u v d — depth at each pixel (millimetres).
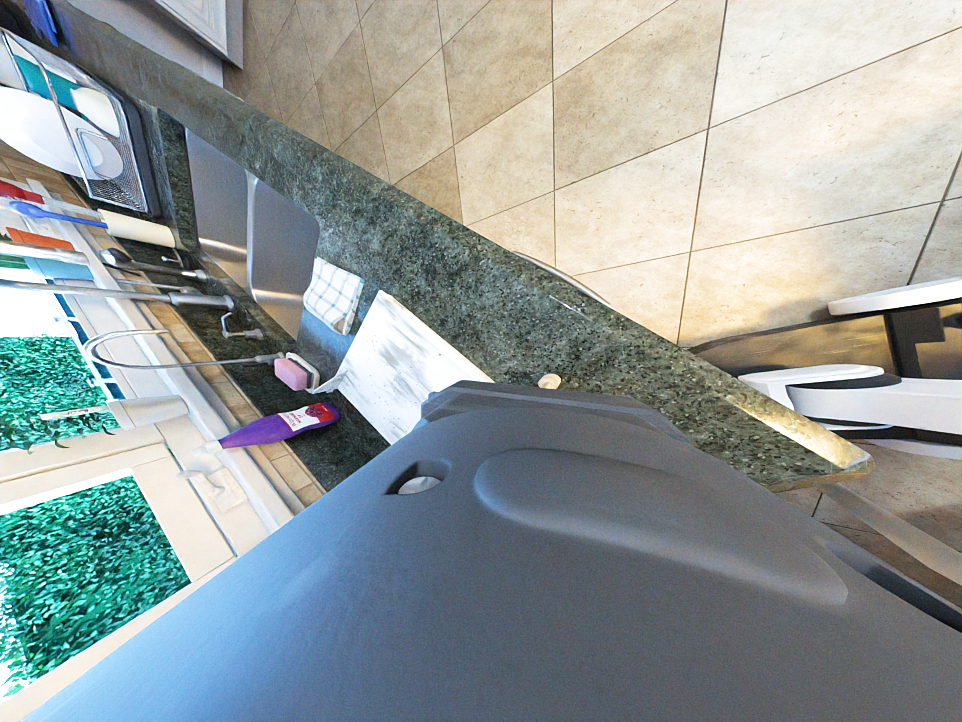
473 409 78
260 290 662
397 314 306
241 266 773
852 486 732
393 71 1051
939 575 699
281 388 574
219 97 387
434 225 258
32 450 347
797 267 654
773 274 680
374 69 1092
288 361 511
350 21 1079
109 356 513
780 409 171
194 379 490
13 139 534
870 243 586
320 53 1211
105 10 1301
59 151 578
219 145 427
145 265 598
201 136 450
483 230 1068
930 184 526
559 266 956
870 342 540
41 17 649
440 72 956
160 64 447
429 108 1022
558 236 925
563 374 235
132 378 491
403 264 296
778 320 703
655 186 746
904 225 556
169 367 427
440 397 106
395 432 416
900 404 422
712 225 711
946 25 469
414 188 1179
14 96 503
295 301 740
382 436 457
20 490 320
